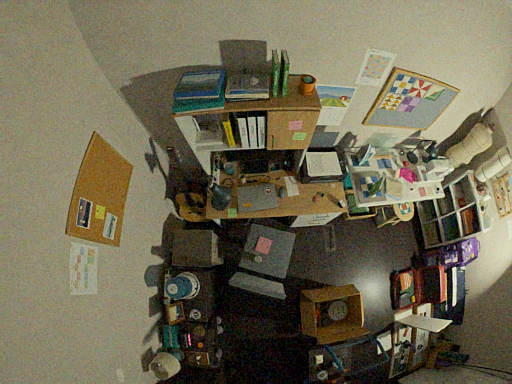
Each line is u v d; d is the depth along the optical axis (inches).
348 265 79.03
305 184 64.13
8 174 10.28
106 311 29.43
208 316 54.36
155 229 60.36
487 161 46.12
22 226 12.96
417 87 39.82
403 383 41.32
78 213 27.75
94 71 29.54
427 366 42.28
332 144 62.10
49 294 15.08
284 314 71.27
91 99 30.70
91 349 18.80
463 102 40.87
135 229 48.72
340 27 29.22
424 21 22.04
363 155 61.39
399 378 48.14
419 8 19.55
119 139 42.88
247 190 62.42
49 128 19.91
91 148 32.18
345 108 51.41
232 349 64.49
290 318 70.45
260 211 60.59
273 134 43.93
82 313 21.86
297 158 61.89
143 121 51.69
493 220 41.37
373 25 27.35
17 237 11.17
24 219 13.73
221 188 48.58
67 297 19.56
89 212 31.06
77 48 21.58
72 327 17.10
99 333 24.02
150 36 28.31
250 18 28.23
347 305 59.45
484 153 47.67
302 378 57.29
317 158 60.97
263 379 57.74
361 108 51.28
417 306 64.85
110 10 19.42
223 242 84.50
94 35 22.91
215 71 36.03
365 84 42.67
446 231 66.63
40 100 16.04
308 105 36.61
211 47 33.46
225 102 37.15
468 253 51.08
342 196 62.20
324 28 29.86
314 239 84.53
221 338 66.63
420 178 61.22
